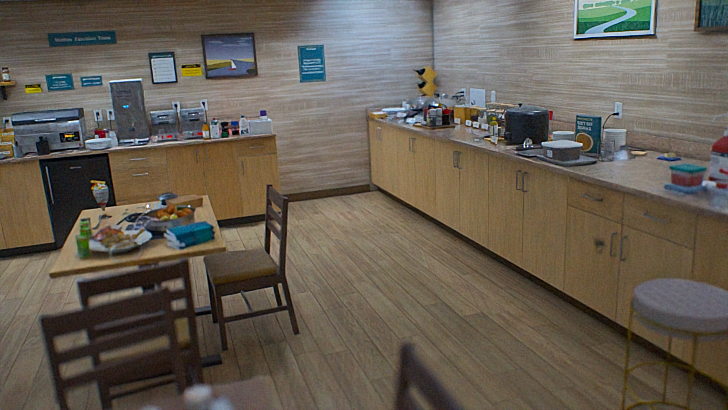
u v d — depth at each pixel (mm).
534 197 3780
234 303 3969
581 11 4336
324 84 6463
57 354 1888
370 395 2825
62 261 2726
